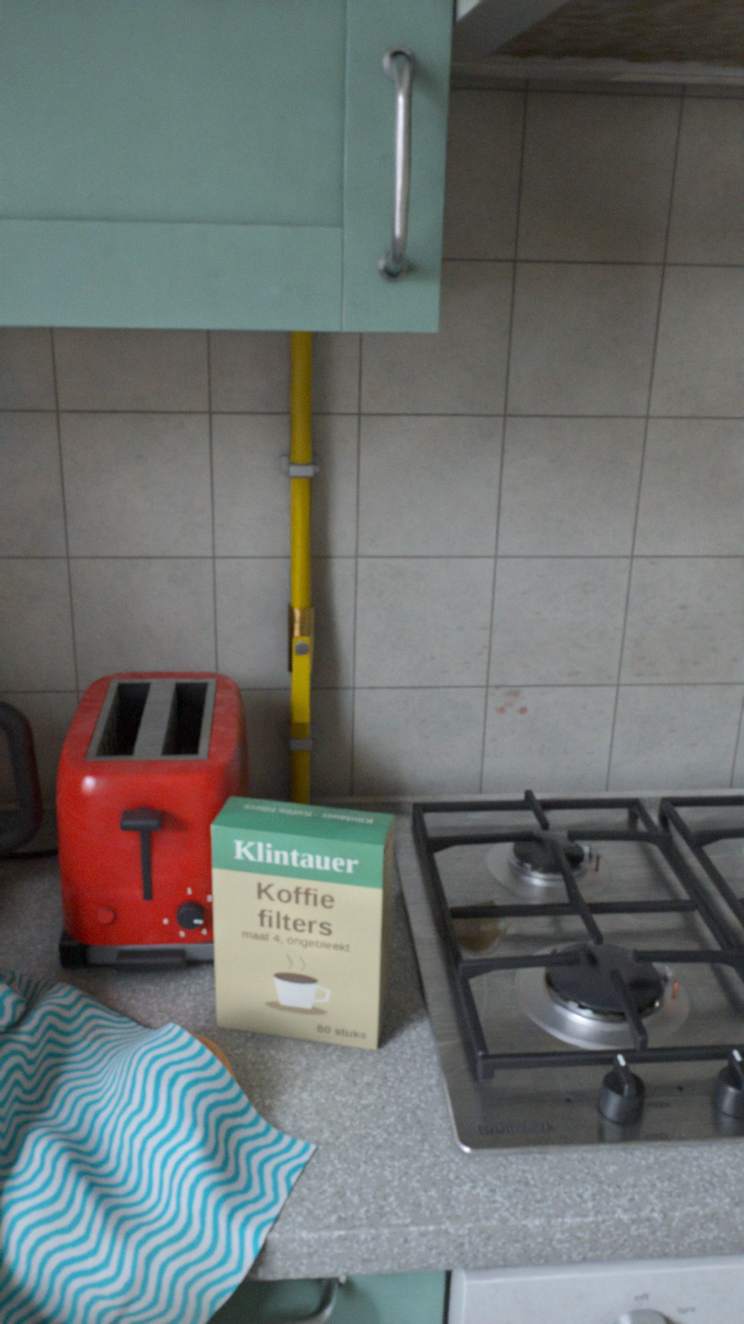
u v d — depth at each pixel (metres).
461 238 1.138
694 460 1.241
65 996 0.945
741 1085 0.874
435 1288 0.863
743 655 1.330
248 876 0.914
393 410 1.193
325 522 1.230
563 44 0.913
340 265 0.824
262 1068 0.928
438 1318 0.874
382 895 0.901
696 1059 0.919
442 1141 0.860
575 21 0.803
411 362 1.177
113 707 1.124
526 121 1.105
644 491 1.249
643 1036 0.910
